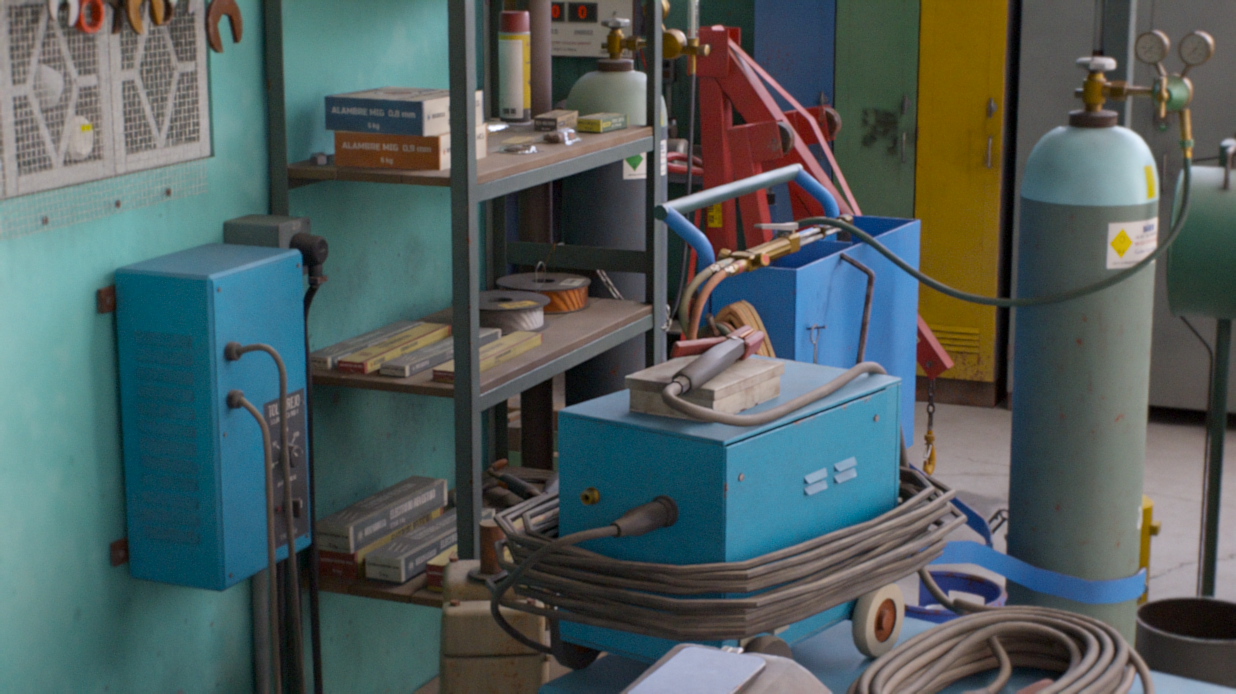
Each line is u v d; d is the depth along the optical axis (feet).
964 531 20.218
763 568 8.312
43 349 11.188
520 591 8.726
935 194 24.494
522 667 10.924
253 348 11.507
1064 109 23.738
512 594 11.204
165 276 11.465
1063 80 23.679
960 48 24.049
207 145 12.431
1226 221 15.619
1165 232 23.569
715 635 8.346
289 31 13.088
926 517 9.291
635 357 15.713
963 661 9.103
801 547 8.527
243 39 12.639
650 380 8.717
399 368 13.020
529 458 16.235
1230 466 22.427
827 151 19.573
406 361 13.133
